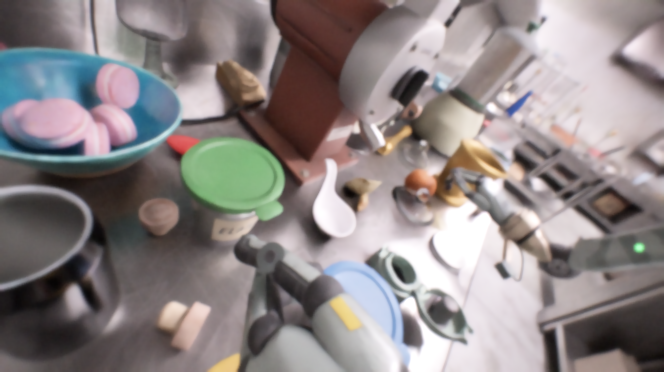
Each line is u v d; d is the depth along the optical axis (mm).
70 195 134
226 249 272
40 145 228
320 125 389
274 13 374
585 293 1612
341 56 310
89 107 281
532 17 1291
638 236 307
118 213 248
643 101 3841
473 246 495
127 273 217
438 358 293
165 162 314
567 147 2812
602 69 4027
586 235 3639
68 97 267
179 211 278
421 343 297
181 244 255
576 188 4148
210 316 223
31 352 142
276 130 446
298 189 387
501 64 621
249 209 211
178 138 338
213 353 206
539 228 386
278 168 260
